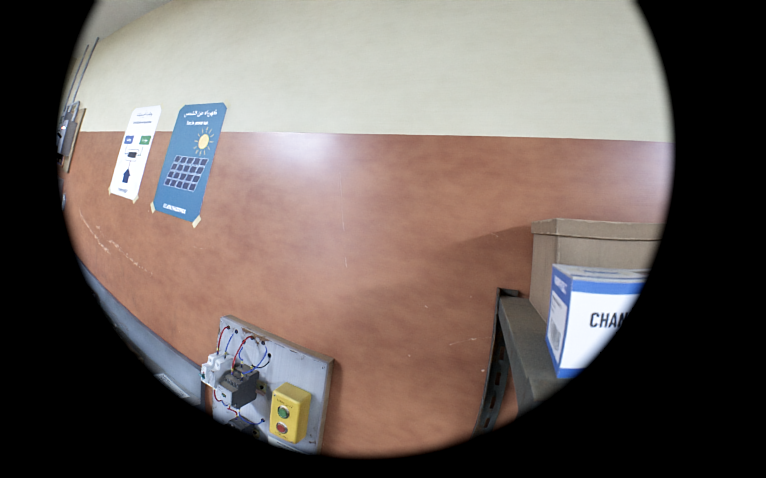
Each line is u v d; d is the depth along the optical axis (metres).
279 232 0.696
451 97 0.621
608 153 0.470
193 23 1.190
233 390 0.499
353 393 0.520
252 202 0.756
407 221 0.583
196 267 0.775
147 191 0.975
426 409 0.462
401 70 0.691
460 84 0.622
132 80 1.304
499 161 0.546
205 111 0.953
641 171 0.437
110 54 1.608
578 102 0.514
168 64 1.175
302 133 0.756
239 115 0.875
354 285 0.587
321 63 0.801
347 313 0.575
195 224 0.819
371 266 0.585
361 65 0.743
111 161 1.170
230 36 1.028
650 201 0.416
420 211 0.578
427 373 0.484
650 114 0.451
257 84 0.883
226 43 1.025
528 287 0.465
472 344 0.471
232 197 0.791
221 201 0.804
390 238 0.586
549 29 0.575
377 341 0.536
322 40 0.826
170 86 1.109
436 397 0.464
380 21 0.761
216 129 0.901
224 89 0.945
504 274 0.487
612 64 0.504
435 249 0.546
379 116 0.679
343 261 0.611
